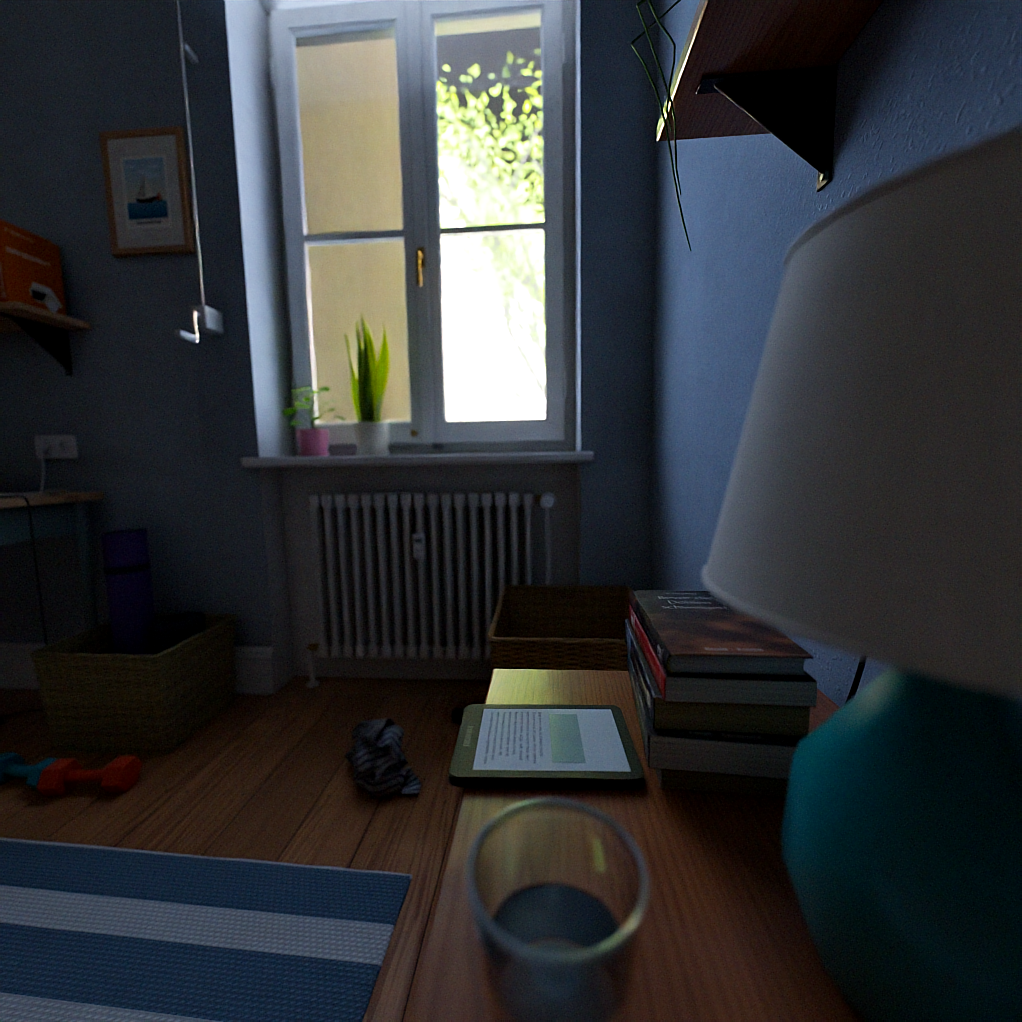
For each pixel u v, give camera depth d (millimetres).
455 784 378
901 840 192
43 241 1466
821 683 570
